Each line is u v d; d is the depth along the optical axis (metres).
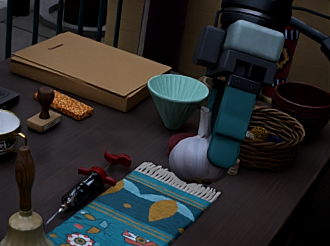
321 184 2.071
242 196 1.163
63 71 1.421
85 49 1.543
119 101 1.373
